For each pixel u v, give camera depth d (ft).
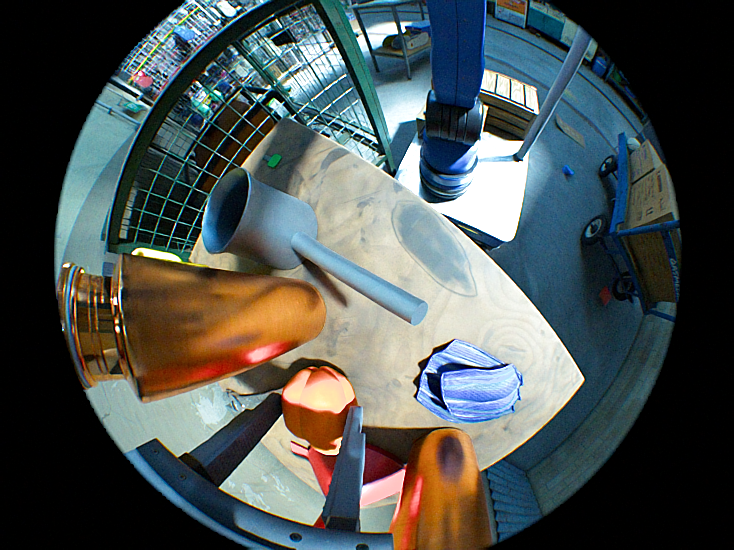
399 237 0.612
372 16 5.570
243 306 0.311
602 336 1.612
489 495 0.750
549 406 0.344
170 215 1.469
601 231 1.507
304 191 0.747
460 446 0.347
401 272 0.595
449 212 2.175
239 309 0.298
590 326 1.820
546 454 1.322
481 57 0.482
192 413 0.517
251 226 0.430
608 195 1.822
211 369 0.210
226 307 0.271
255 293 0.363
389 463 0.446
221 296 0.272
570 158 2.282
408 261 0.594
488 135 2.119
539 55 2.404
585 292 1.995
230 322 0.267
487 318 0.499
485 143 2.123
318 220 0.705
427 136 1.363
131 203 0.882
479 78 0.628
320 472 0.421
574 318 2.023
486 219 2.030
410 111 3.515
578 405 1.446
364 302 0.614
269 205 0.475
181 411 0.463
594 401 1.212
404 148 3.418
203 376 0.193
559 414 1.623
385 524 0.381
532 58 2.544
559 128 2.371
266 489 0.394
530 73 2.619
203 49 0.312
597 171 1.955
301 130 0.828
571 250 2.221
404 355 0.554
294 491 0.479
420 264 0.582
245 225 0.405
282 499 0.376
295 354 0.659
